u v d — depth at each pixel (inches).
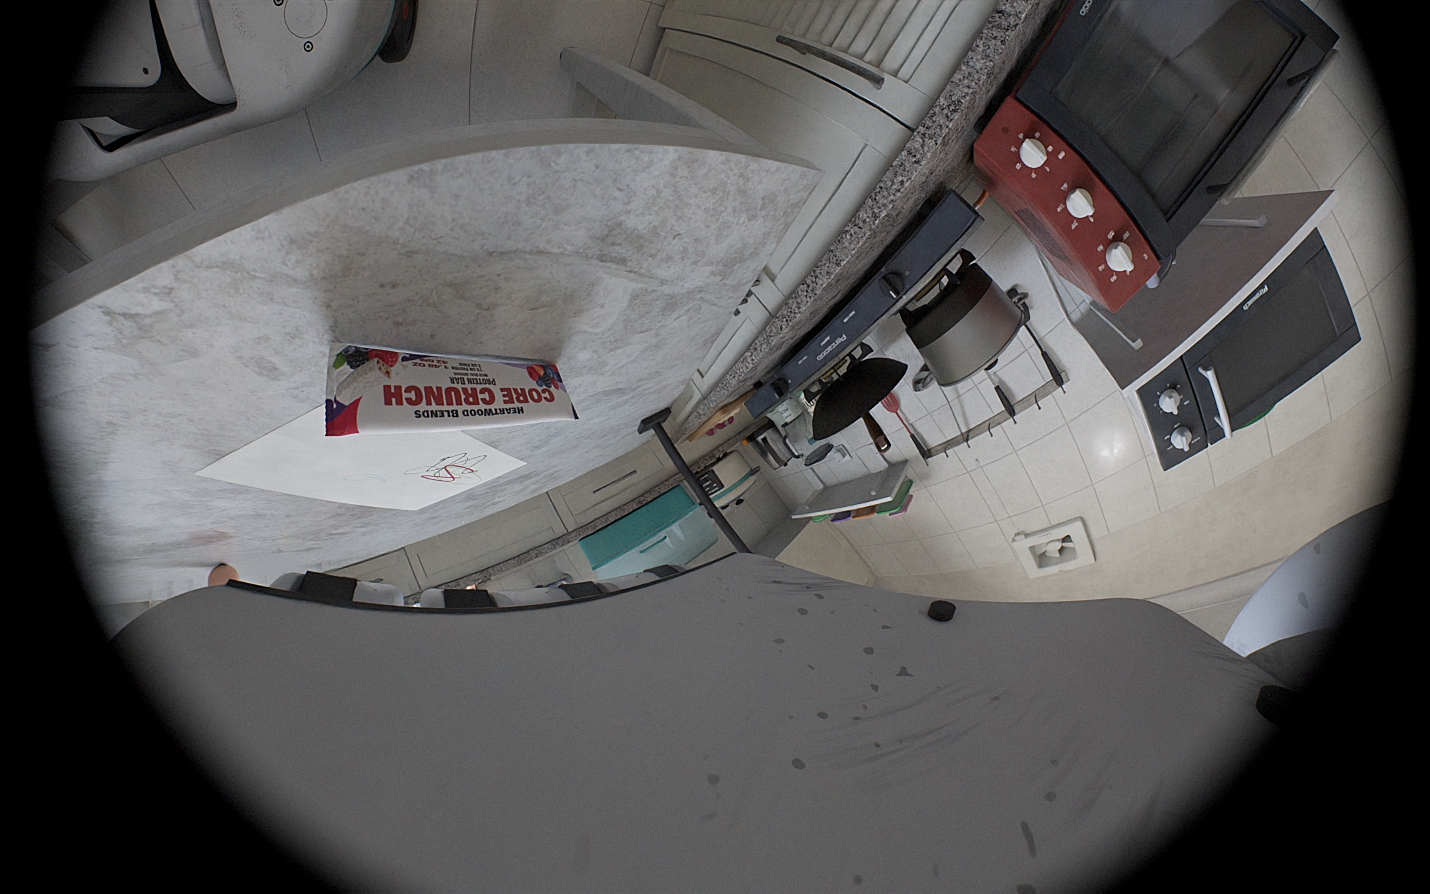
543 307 5.42
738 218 7.23
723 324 12.95
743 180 6.12
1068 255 7.20
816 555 44.20
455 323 4.01
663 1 16.94
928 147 8.57
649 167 4.45
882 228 12.61
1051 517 16.65
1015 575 19.27
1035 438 19.96
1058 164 5.71
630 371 10.88
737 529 53.47
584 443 15.15
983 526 25.28
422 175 2.05
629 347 9.27
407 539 9.58
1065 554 13.56
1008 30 3.82
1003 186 9.79
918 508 34.43
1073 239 6.13
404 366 3.11
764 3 11.46
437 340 3.89
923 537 33.88
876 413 38.25
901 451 35.90
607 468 34.04
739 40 13.70
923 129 8.41
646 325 8.82
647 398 15.16
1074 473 15.01
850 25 9.01
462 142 2.48
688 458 39.30
